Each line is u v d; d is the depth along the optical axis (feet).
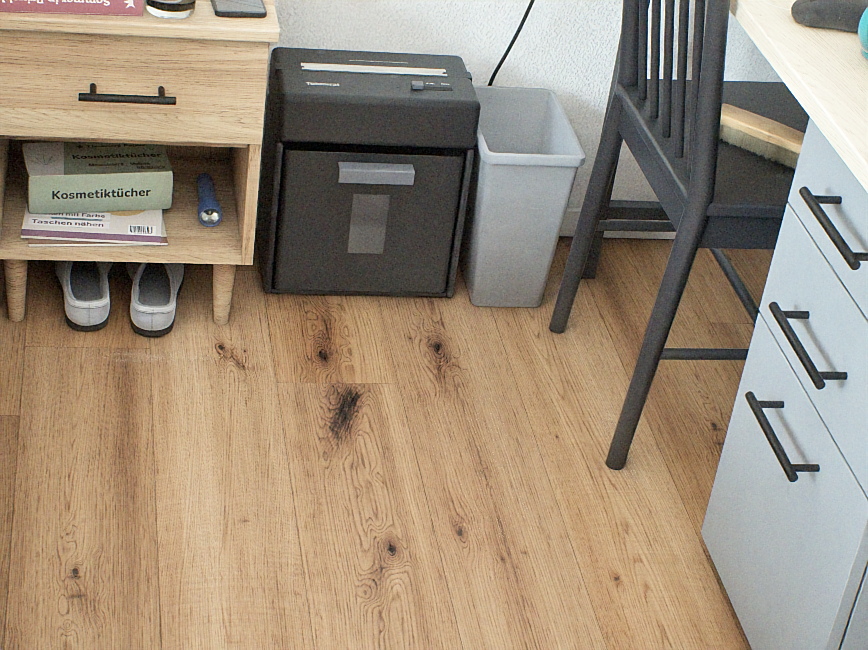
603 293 9.842
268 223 9.193
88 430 8.175
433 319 9.385
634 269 10.120
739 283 8.735
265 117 9.656
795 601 6.844
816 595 6.649
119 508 7.720
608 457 8.417
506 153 8.981
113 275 9.366
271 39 8.008
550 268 10.010
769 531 7.115
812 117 6.441
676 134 7.946
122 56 8.008
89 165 8.832
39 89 8.032
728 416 8.937
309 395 8.639
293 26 9.385
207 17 8.020
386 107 8.844
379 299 9.491
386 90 8.909
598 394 8.963
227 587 7.367
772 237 7.844
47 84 8.025
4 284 9.158
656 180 8.188
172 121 8.227
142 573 7.376
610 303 9.758
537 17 9.584
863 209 6.302
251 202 8.608
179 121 8.233
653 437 8.695
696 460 8.572
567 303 9.315
